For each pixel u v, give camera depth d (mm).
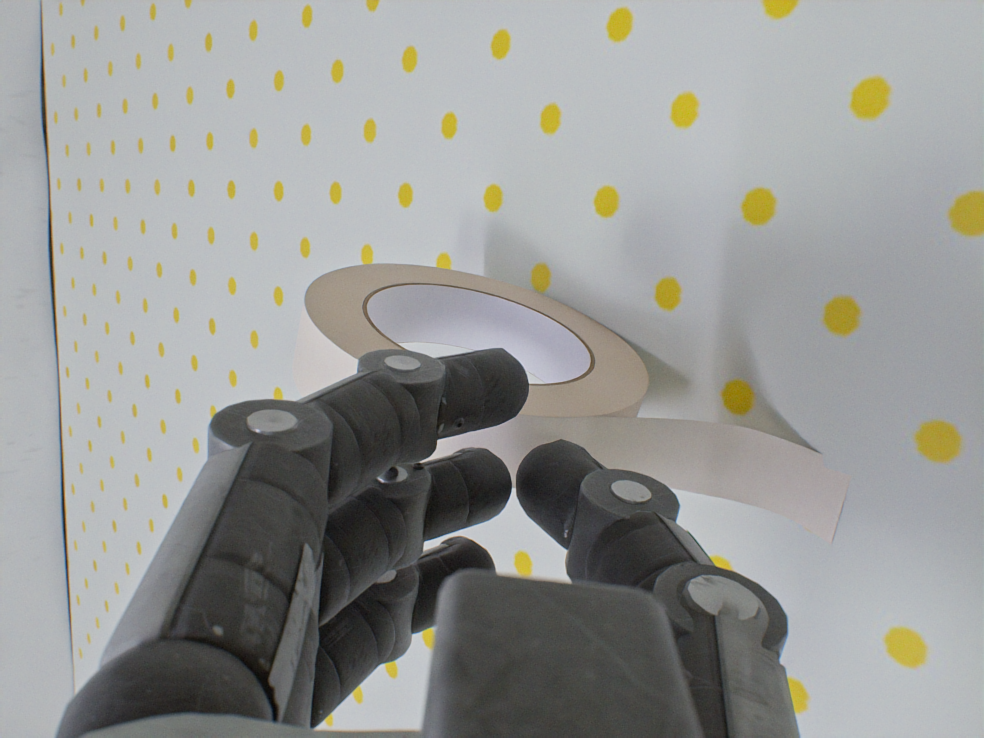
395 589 162
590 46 259
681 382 245
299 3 381
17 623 744
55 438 739
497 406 156
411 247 335
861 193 201
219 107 451
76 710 71
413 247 334
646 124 246
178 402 531
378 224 351
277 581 90
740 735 103
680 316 243
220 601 82
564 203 272
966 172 184
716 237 232
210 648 77
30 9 666
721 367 234
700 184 234
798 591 223
